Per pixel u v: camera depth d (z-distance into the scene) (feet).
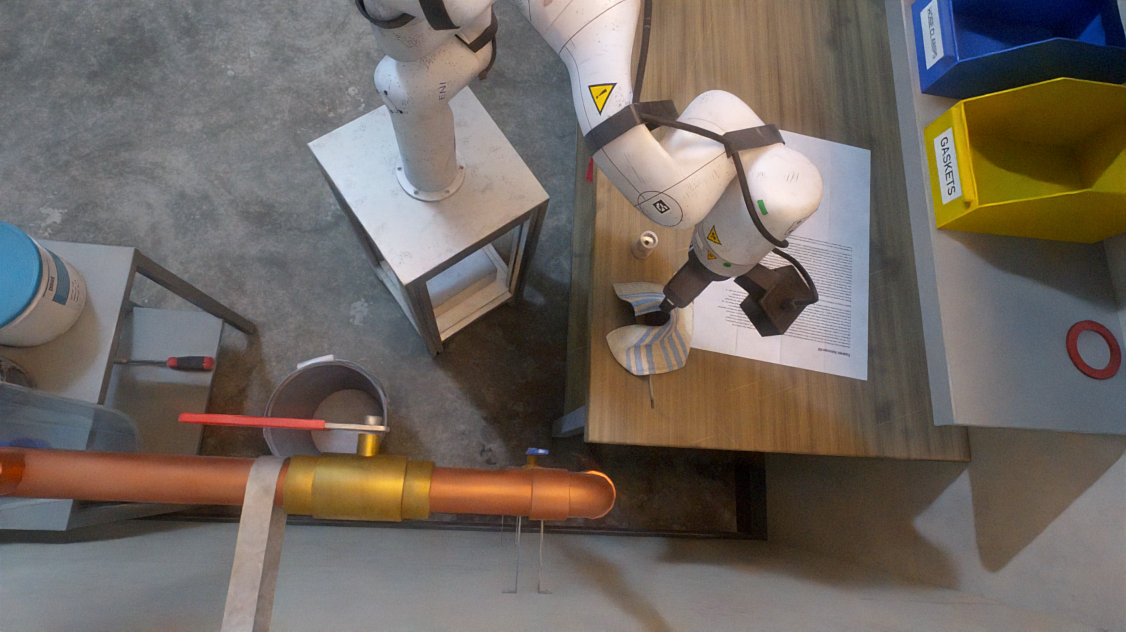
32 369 3.288
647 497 5.589
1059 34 2.678
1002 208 2.169
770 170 1.661
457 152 3.534
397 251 3.363
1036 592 2.638
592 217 3.150
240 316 5.138
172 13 6.145
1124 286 2.374
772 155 1.685
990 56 2.287
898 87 2.613
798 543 4.568
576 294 5.144
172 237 5.573
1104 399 2.275
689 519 5.593
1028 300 2.340
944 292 2.294
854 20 3.649
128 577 2.454
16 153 5.564
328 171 3.425
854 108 3.479
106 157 5.674
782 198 1.638
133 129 5.779
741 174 1.643
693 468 5.720
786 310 2.009
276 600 2.186
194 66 6.032
